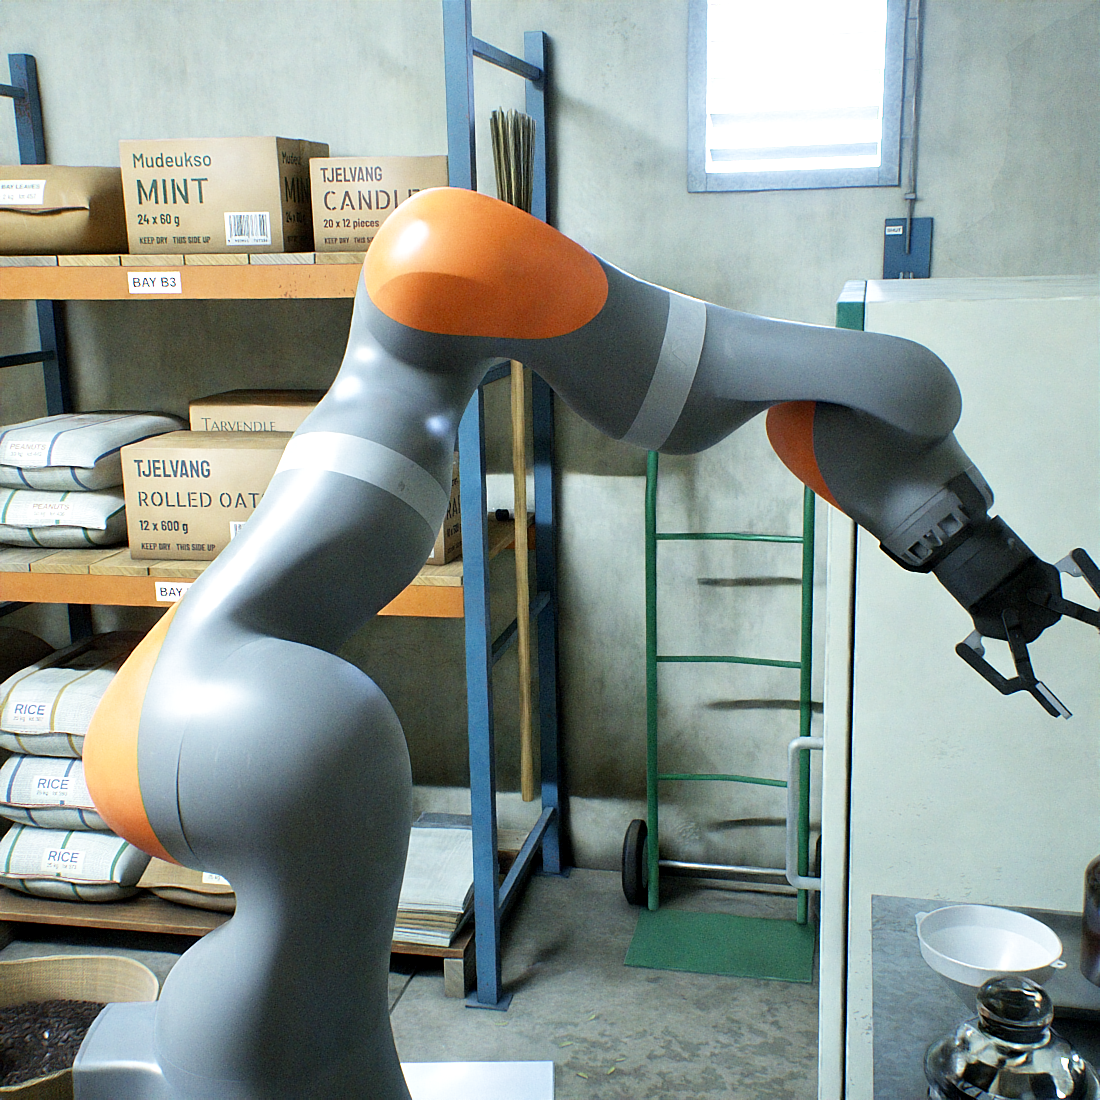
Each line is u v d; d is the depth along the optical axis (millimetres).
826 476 1242
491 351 1159
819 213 3184
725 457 3349
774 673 3439
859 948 1887
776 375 1180
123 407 3660
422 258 1104
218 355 3572
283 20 3352
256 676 970
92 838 3261
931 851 1836
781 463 3324
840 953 1897
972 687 1778
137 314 3595
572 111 3253
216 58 3407
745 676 3456
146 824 980
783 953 3206
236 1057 990
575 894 3522
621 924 3366
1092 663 1740
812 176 3161
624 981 3113
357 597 1081
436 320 1130
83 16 3456
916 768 1816
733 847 3560
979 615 1237
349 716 971
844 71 3123
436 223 1106
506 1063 1285
